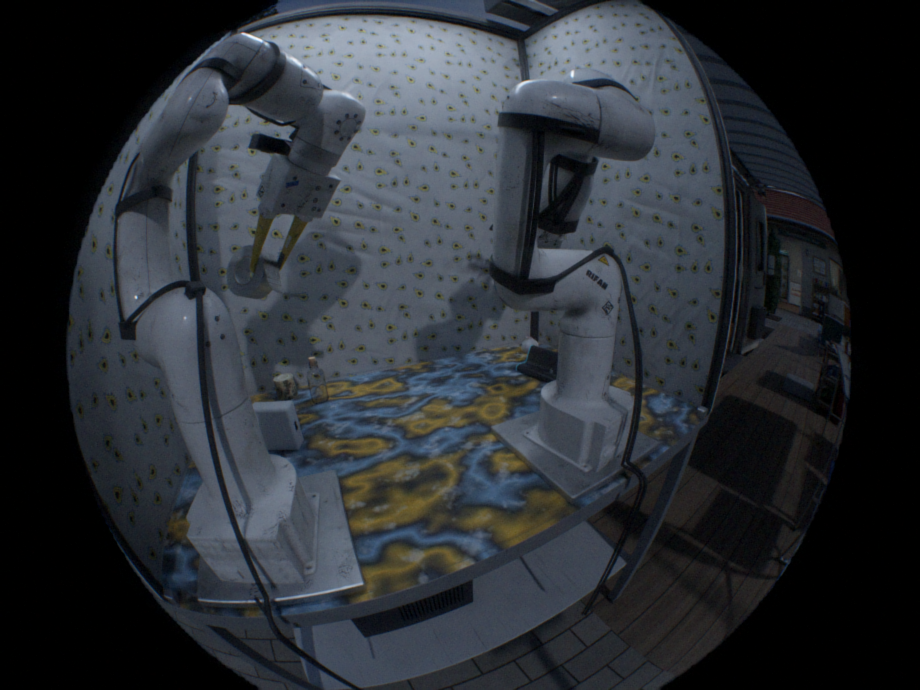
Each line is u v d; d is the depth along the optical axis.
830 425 1.036
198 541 0.184
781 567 0.420
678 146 0.434
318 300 0.695
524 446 0.454
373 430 0.537
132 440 0.237
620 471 0.383
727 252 0.403
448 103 0.680
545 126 0.227
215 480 0.213
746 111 0.864
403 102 0.633
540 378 0.705
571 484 0.365
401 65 0.592
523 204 0.284
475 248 0.836
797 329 3.700
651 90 0.425
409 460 0.455
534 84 0.221
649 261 0.583
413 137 0.675
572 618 0.703
